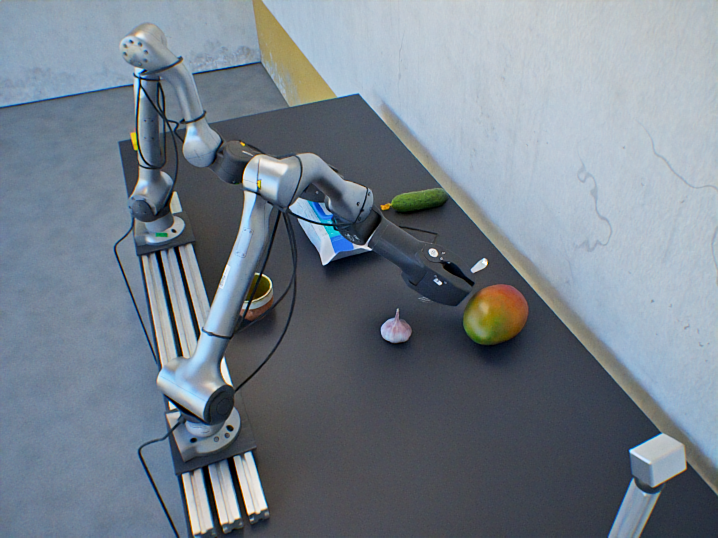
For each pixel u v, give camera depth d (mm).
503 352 1230
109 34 3805
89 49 3816
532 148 1338
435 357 1227
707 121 891
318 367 1219
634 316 1157
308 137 1912
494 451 1064
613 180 1116
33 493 1861
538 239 1410
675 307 1049
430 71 1724
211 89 3946
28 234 2849
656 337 1114
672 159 971
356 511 992
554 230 1338
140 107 1279
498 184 1521
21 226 2898
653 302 1098
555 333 1263
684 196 968
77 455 1955
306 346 1262
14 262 2698
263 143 1895
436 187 1679
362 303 1351
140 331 2354
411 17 1752
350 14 2238
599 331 1276
